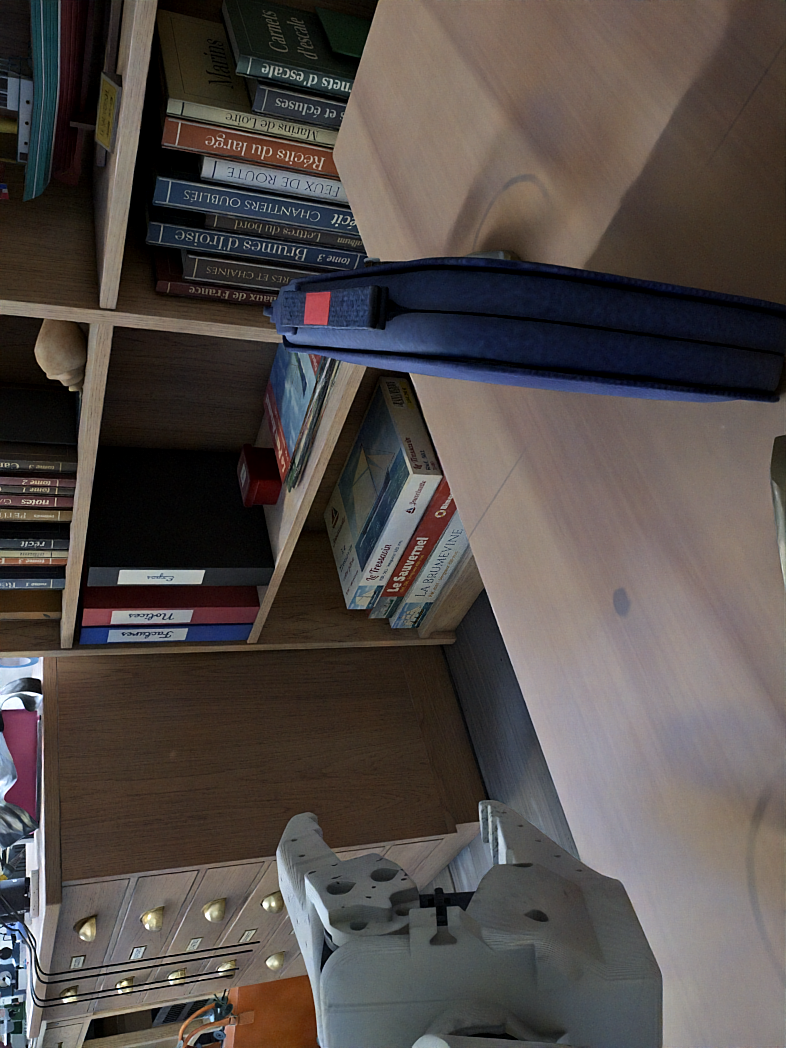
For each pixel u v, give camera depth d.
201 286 1.163
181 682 1.786
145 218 1.134
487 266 0.164
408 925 0.179
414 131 0.395
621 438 0.257
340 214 1.132
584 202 0.276
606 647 0.262
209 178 1.058
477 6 0.344
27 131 1.043
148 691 1.750
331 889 0.189
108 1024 3.994
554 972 0.164
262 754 1.745
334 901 0.182
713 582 0.223
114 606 1.614
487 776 1.854
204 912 1.777
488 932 0.170
